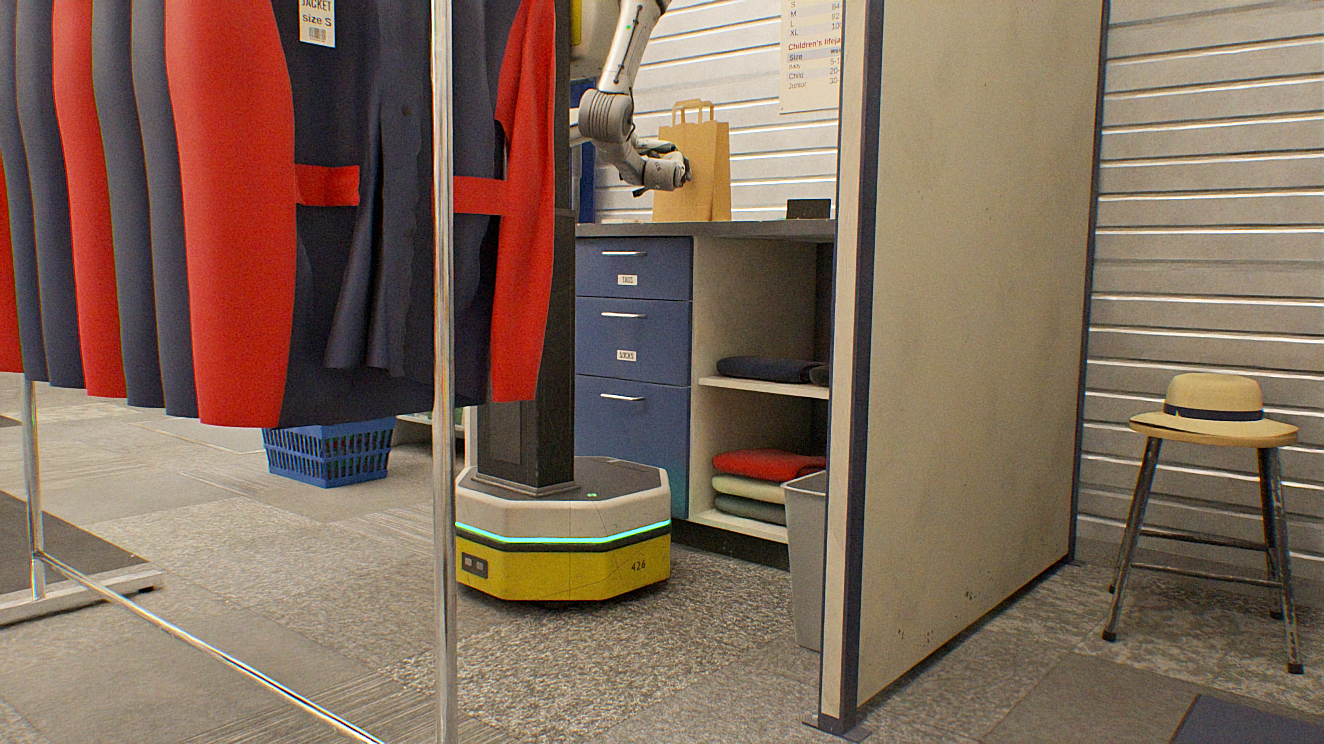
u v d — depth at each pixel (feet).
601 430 9.047
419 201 3.955
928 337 5.736
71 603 6.923
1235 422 6.470
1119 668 6.222
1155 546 8.098
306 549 8.489
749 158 10.408
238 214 3.250
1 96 4.259
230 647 6.331
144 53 3.319
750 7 10.256
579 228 8.935
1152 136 7.882
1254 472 7.597
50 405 16.349
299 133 3.545
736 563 8.285
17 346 4.791
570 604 7.090
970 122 5.967
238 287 3.280
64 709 5.431
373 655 6.239
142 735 5.151
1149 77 7.864
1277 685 6.003
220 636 6.512
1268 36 7.323
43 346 4.438
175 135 3.350
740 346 8.873
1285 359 7.407
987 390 6.567
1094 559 8.419
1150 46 7.842
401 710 5.484
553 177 4.256
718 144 8.661
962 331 6.138
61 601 6.871
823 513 6.207
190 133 3.188
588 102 6.488
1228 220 7.581
